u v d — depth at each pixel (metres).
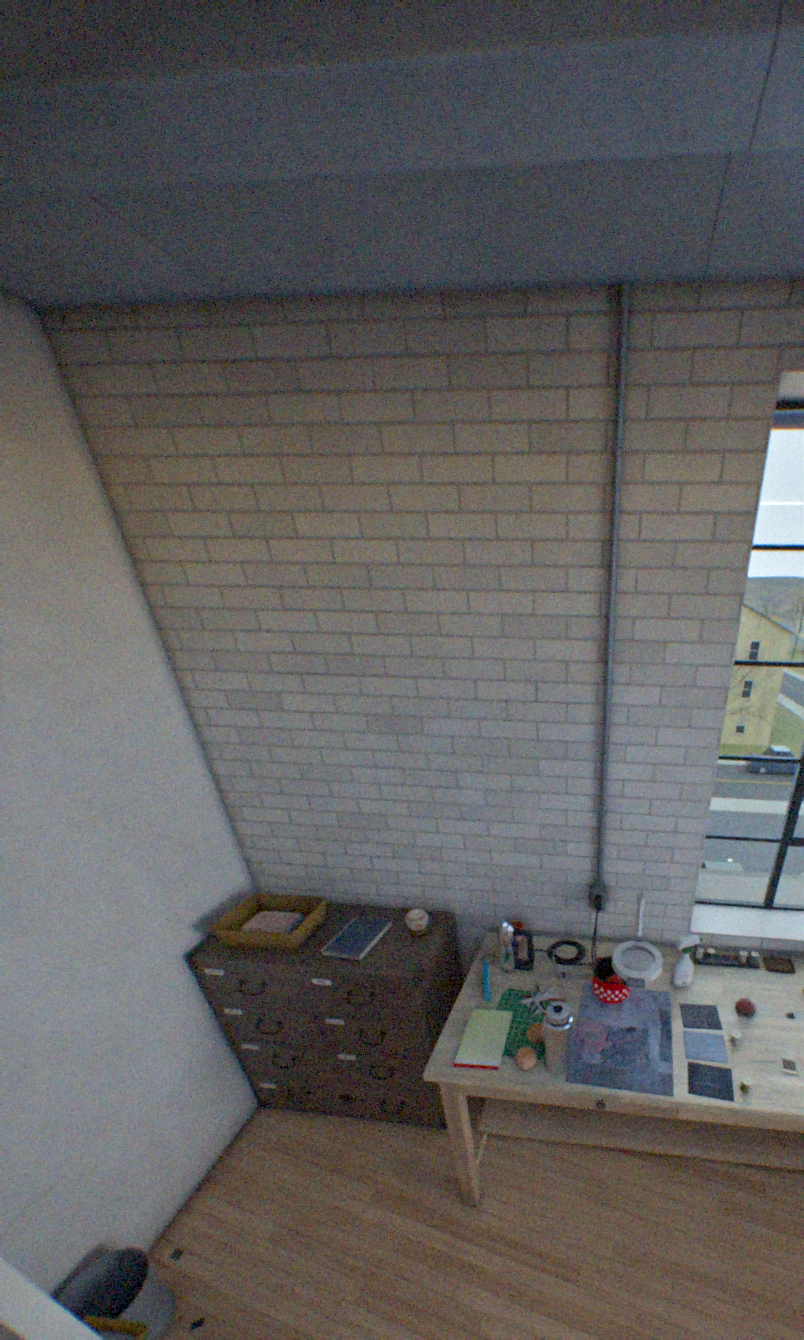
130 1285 1.630
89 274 1.143
